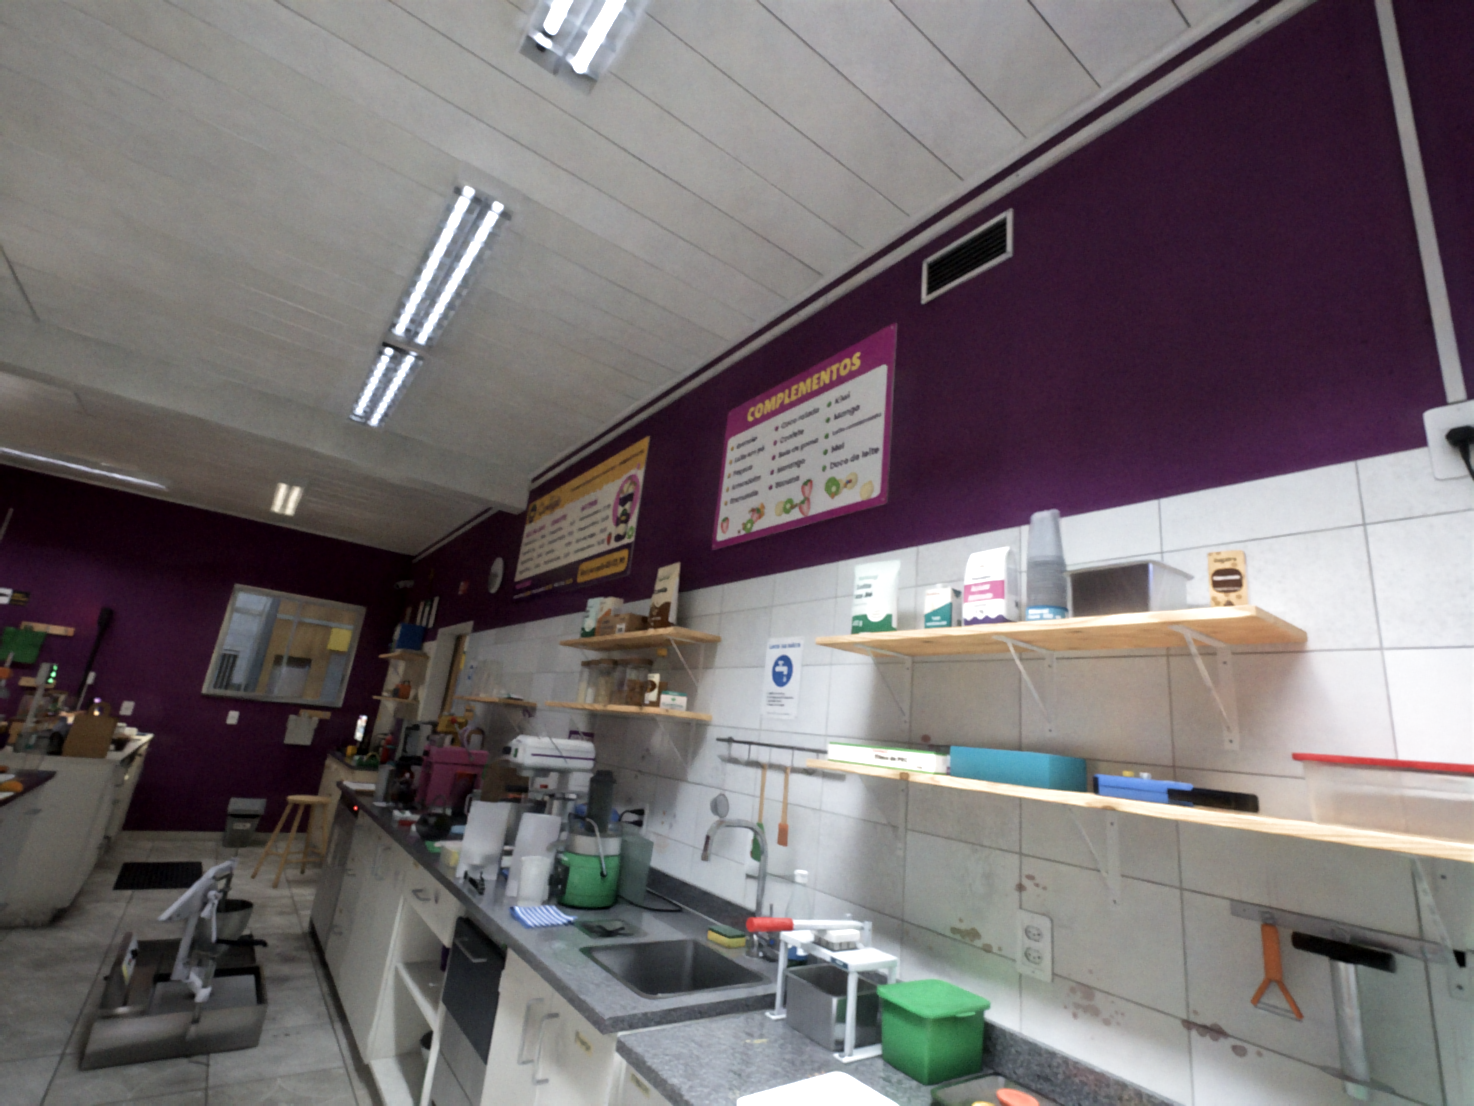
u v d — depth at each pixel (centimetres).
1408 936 96.0
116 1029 262.4
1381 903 98.8
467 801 344.4
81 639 615.1
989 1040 135.9
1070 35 159.6
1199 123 150.2
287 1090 257.8
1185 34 154.9
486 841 235.9
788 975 145.4
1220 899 113.9
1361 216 121.6
